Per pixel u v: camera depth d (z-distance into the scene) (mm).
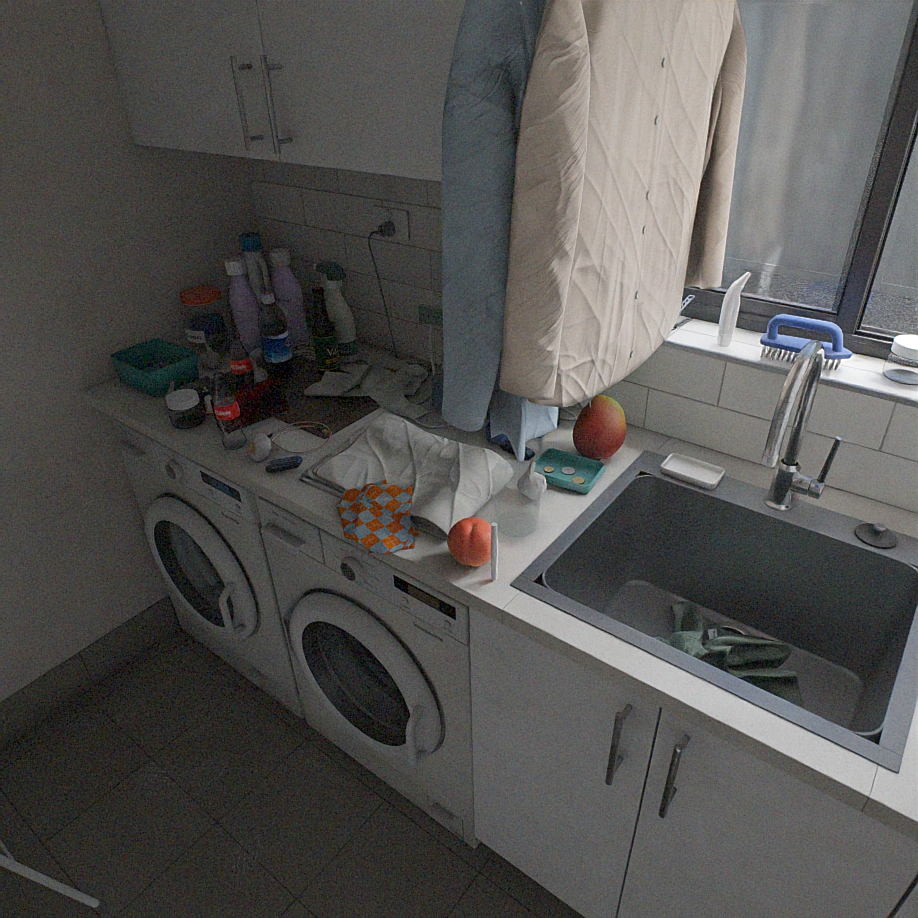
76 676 2039
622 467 1416
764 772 922
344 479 1374
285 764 1868
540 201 813
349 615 1425
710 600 1421
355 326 1855
